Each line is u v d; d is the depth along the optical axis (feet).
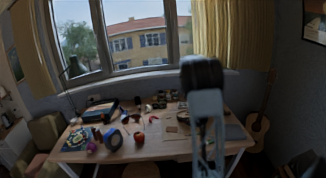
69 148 2.421
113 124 2.985
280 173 2.076
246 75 3.515
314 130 1.879
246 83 3.699
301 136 2.399
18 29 1.557
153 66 3.587
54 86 3.354
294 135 2.703
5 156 3.424
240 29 2.495
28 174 2.668
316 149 1.788
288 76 2.606
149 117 2.941
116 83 3.422
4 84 2.677
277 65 2.958
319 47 1.088
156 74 3.345
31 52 2.253
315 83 1.624
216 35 2.614
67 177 3.305
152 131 2.652
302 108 2.281
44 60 2.583
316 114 1.769
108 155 2.229
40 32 2.077
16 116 3.827
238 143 2.147
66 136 2.798
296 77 2.282
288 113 2.916
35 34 1.956
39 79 2.871
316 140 1.804
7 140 2.833
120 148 2.348
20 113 3.770
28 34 1.815
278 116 3.428
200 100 0.982
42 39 2.251
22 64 2.391
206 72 0.899
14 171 2.429
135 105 3.613
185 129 2.592
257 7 1.908
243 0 1.828
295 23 1.489
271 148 3.899
